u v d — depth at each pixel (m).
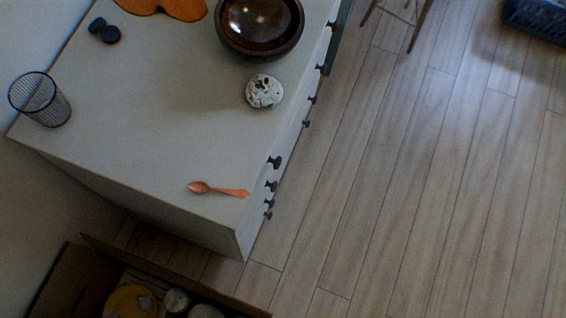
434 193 1.804
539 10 1.976
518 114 1.943
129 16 0.900
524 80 2.002
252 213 1.098
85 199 1.237
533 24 2.007
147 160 0.802
